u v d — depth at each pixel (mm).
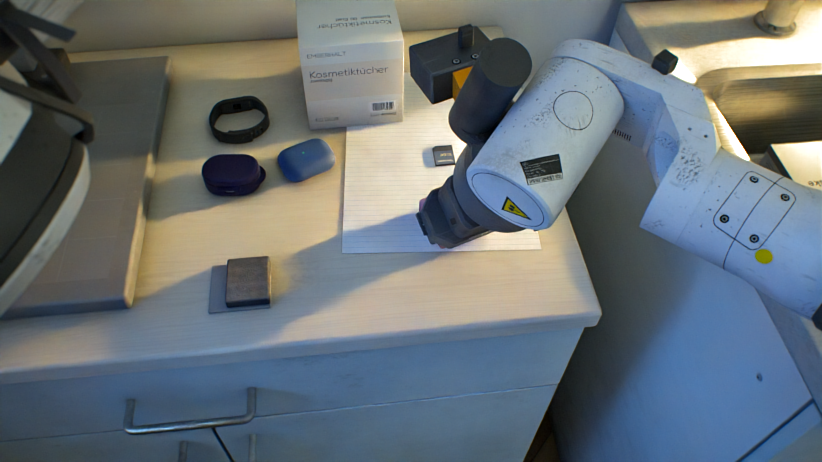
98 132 751
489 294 646
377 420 800
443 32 922
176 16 865
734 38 859
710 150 375
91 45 882
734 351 701
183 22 873
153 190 726
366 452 883
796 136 887
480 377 738
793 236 349
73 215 175
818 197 356
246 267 642
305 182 737
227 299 619
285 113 809
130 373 634
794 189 362
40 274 625
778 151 779
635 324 954
